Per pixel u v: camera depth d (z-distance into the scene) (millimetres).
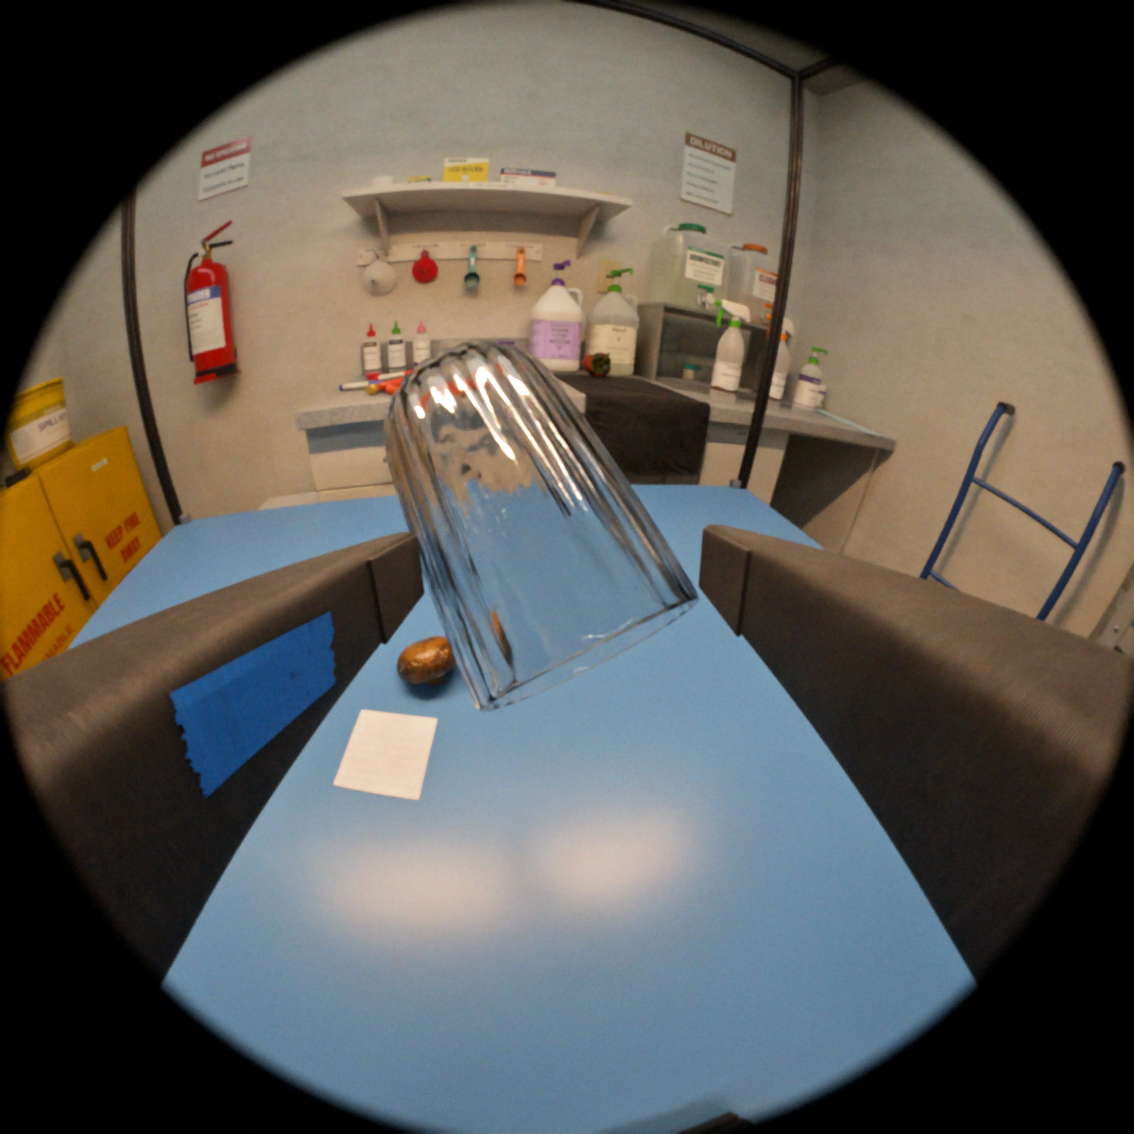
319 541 538
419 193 712
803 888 199
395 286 995
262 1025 90
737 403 941
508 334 1182
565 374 1075
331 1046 96
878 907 173
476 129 734
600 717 332
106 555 715
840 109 645
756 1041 114
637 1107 87
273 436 1140
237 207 648
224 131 446
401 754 282
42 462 485
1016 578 666
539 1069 108
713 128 814
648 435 831
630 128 803
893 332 929
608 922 191
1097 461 383
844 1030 104
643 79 675
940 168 471
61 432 534
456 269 1014
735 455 964
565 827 247
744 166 916
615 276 1031
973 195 429
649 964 167
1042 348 455
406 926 175
